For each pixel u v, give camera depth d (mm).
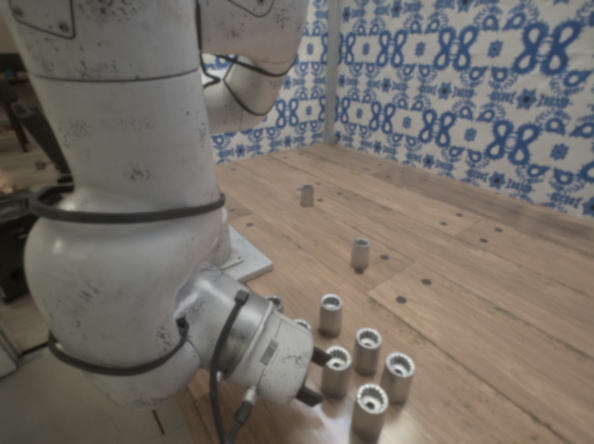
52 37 116
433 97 847
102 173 149
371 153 1082
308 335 282
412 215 679
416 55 849
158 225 161
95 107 131
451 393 325
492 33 696
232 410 309
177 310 225
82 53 119
